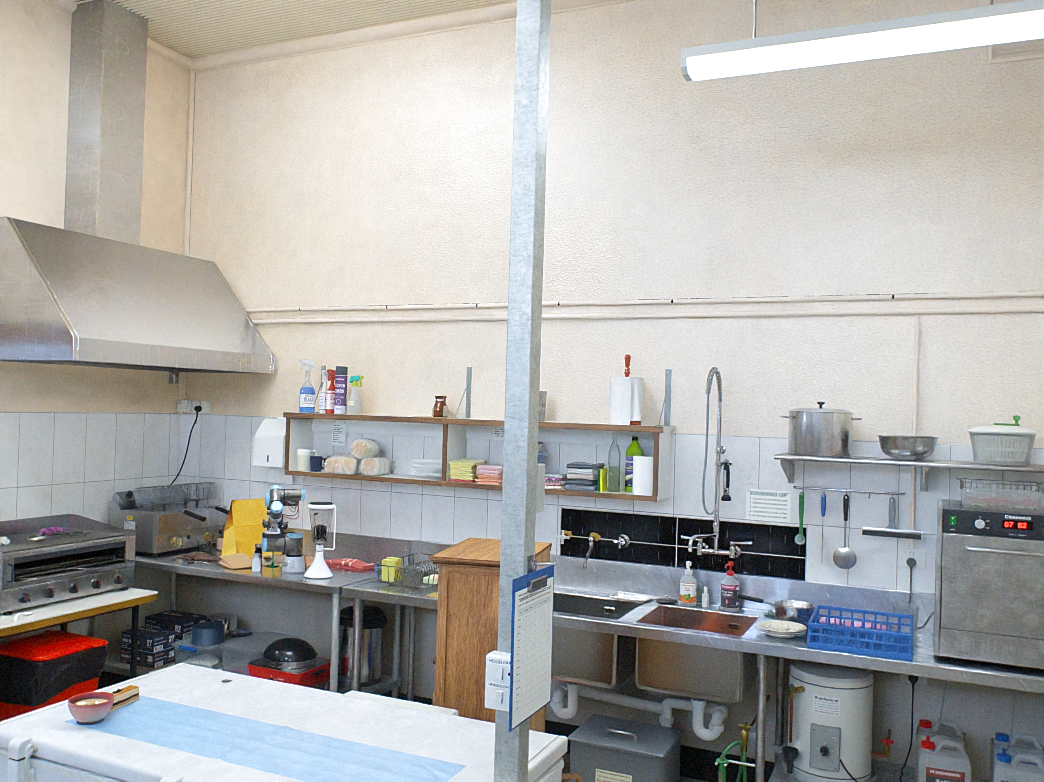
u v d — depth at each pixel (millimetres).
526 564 1994
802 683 3910
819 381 4363
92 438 5418
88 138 5148
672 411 4659
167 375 5947
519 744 1981
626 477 4624
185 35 5627
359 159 5504
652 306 4718
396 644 5202
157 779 2328
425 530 5239
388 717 2787
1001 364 4043
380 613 5127
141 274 5177
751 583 4425
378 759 2452
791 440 4145
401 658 5291
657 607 4405
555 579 4852
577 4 4906
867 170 4298
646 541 4692
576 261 4900
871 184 4289
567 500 4879
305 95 5686
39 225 4756
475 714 3115
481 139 5160
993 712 4021
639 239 4756
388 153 5418
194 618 5569
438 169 5272
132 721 2685
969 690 4062
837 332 4335
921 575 4150
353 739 2597
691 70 3241
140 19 5358
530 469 2003
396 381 5354
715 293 4583
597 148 4867
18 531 4945
